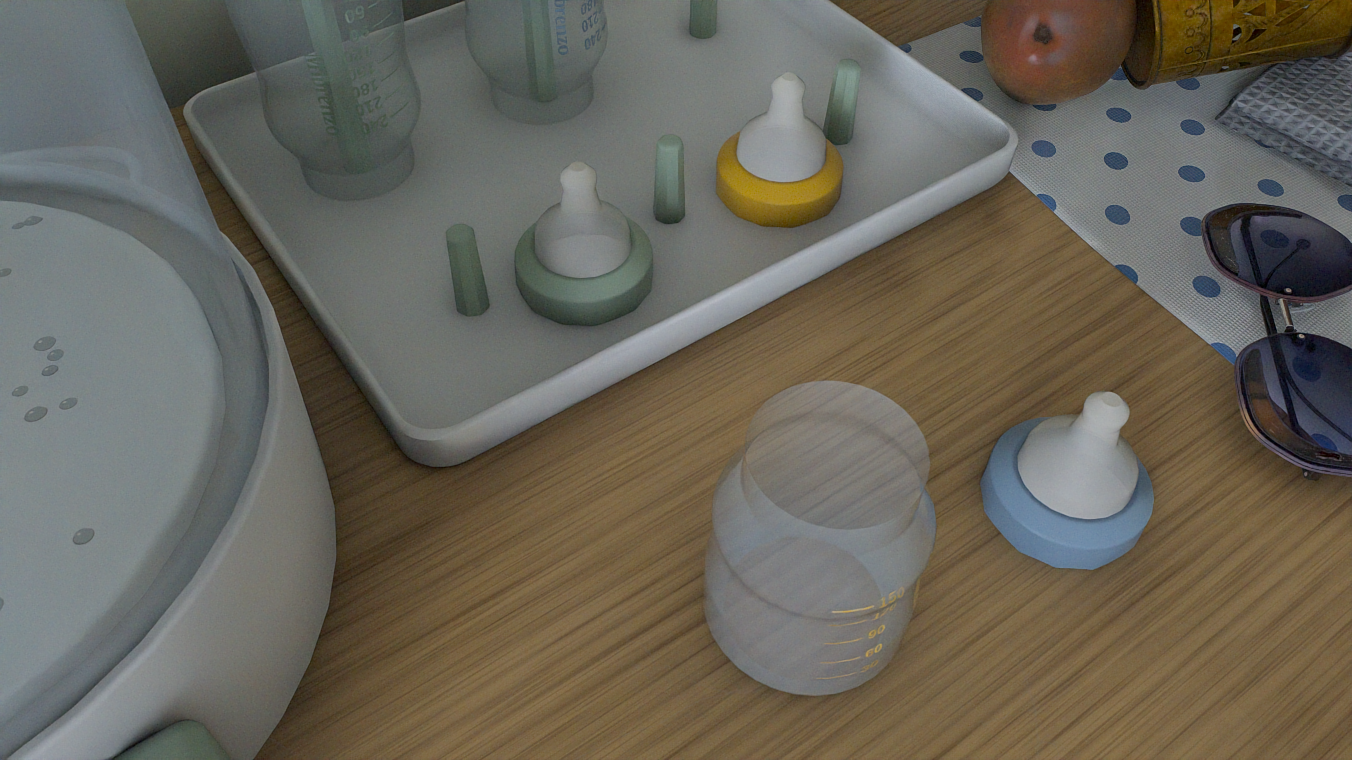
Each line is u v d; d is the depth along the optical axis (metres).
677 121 0.507
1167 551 0.367
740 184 0.455
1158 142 0.511
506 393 0.400
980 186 0.475
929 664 0.339
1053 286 0.448
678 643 0.342
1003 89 0.512
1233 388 0.414
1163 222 0.474
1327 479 0.387
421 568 0.359
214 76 0.545
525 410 0.383
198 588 0.255
